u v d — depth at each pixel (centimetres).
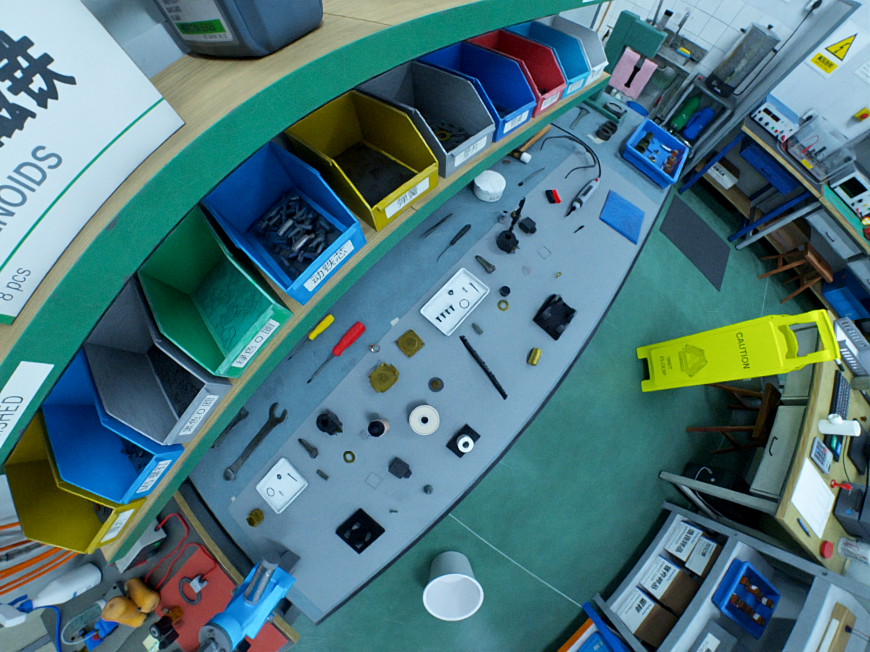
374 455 58.2
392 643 100.5
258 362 33.8
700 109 150.4
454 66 43.4
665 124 167.1
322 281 35.8
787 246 144.8
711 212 177.0
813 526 49.1
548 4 20.4
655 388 128.0
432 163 36.6
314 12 13.2
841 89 73.8
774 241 150.8
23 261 7.8
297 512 53.9
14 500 16.8
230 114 11.3
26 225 7.3
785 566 61.5
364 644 99.9
